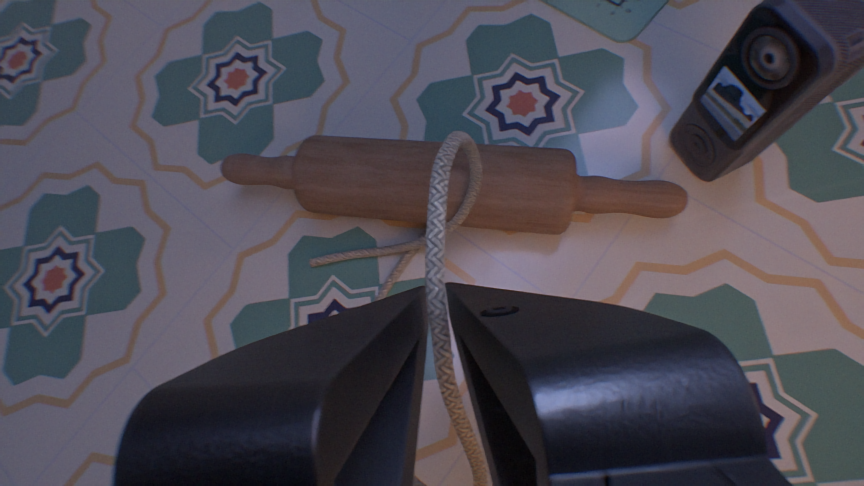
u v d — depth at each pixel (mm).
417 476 212
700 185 230
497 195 205
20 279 280
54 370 259
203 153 286
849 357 198
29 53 338
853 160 221
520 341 51
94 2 343
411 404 87
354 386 53
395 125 269
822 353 200
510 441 78
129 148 296
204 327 251
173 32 320
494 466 75
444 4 289
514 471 73
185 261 265
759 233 219
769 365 202
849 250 210
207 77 303
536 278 230
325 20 301
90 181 294
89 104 313
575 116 252
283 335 68
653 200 203
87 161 299
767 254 215
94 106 312
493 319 65
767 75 160
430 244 108
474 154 163
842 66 142
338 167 219
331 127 276
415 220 227
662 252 223
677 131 224
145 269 268
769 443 194
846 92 232
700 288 216
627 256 226
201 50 311
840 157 223
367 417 57
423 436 217
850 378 196
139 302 262
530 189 201
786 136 230
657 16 262
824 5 142
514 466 74
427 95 271
